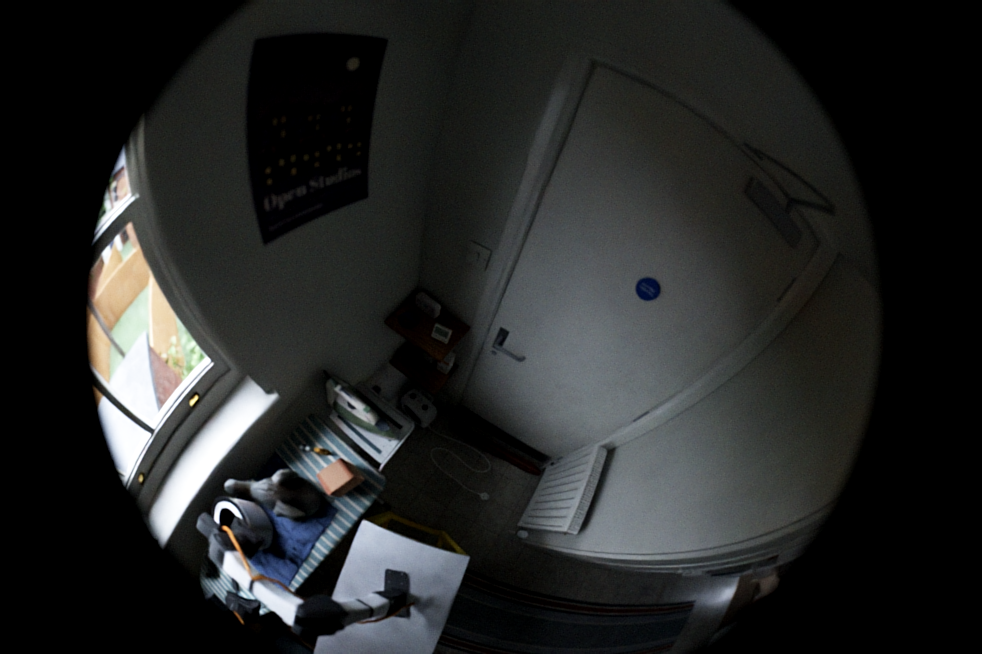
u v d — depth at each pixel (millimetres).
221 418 415
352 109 362
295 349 601
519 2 277
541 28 325
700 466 507
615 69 334
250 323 414
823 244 194
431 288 1091
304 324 599
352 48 240
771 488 199
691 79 247
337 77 273
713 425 560
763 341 462
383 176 583
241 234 307
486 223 776
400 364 1257
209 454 325
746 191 316
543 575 1044
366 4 161
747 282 434
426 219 881
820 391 176
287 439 627
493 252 829
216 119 128
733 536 210
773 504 162
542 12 285
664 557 357
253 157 244
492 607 830
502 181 666
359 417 724
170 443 218
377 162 533
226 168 206
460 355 1281
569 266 724
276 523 409
